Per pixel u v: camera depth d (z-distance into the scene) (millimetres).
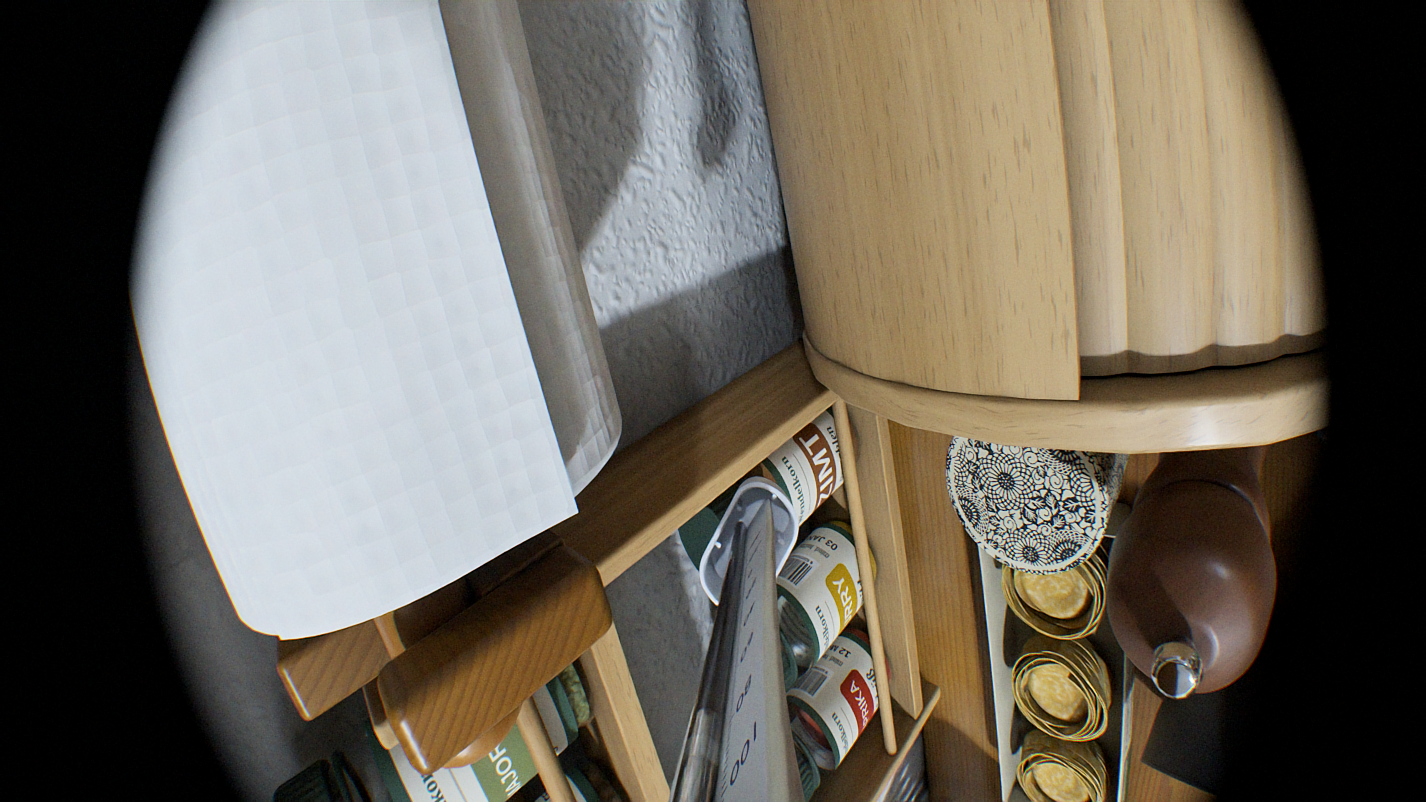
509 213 79
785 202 219
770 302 307
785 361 289
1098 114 112
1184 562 136
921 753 470
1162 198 110
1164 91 103
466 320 70
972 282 135
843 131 155
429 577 70
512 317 73
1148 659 145
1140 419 116
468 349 71
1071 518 225
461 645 88
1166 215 110
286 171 57
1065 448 129
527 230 82
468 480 72
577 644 98
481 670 86
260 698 149
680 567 268
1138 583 146
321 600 66
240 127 54
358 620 67
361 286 63
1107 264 121
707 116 270
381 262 64
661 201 253
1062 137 111
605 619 102
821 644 262
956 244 135
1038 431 132
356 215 62
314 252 60
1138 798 314
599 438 94
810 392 238
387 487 67
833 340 194
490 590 103
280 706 153
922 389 157
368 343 64
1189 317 114
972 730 411
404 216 65
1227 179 102
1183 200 108
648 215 248
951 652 404
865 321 171
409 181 65
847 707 287
